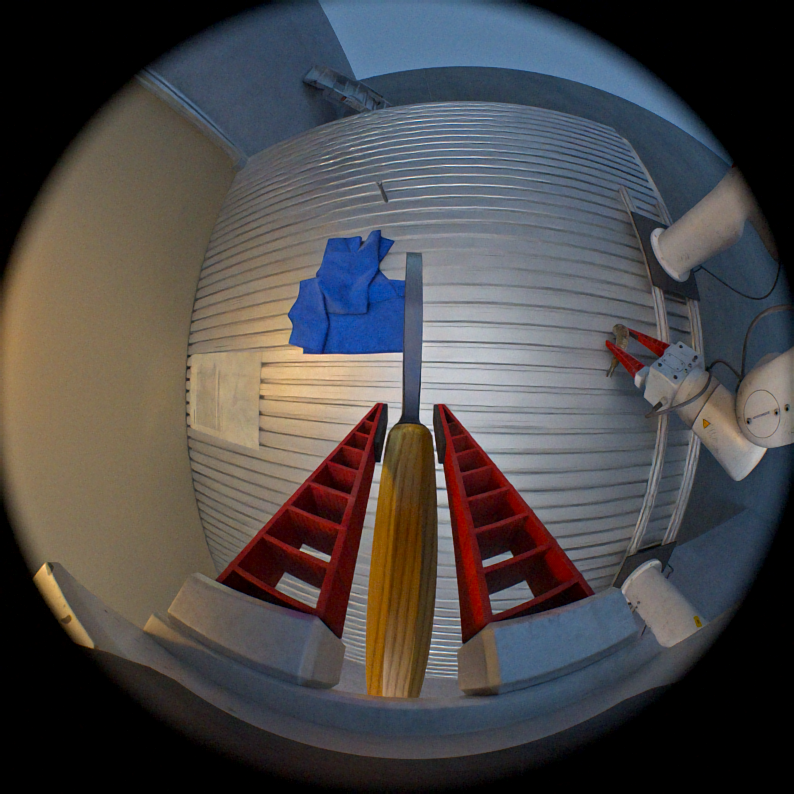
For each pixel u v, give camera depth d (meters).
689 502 0.709
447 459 0.076
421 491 0.083
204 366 0.503
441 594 0.370
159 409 0.440
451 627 0.363
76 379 0.206
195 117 0.236
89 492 0.209
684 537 0.685
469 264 0.361
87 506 0.193
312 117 0.922
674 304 0.257
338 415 0.413
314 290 0.404
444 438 0.083
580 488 0.323
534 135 0.312
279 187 0.467
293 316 0.410
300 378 0.431
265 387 0.451
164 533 0.392
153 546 0.343
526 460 0.343
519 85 0.883
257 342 0.457
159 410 0.440
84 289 0.193
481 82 0.973
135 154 0.162
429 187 0.379
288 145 0.470
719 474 0.614
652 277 0.252
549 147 0.304
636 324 0.289
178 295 0.466
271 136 0.689
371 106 1.075
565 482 0.325
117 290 0.281
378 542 0.078
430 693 0.423
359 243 0.400
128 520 0.295
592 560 0.300
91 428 0.242
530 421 0.342
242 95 0.394
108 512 0.245
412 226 0.382
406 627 0.058
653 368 0.195
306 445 0.429
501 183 0.340
